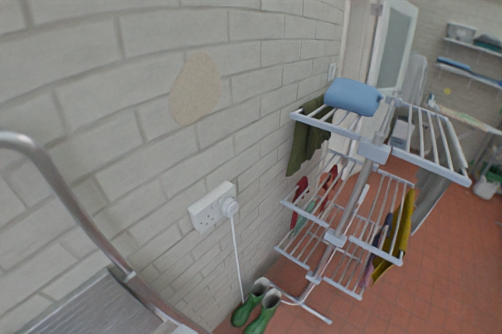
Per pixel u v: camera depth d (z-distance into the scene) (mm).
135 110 303
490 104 1745
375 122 1977
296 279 1371
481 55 1589
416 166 2448
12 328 189
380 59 1463
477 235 1430
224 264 794
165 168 399
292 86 673
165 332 632
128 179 338
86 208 284
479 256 1246
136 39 253
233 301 1116
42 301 237
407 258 1399
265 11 431
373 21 1300
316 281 900
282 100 656
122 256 342
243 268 993
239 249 851
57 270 257
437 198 472
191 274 625
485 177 1912
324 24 685
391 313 1066
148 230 416
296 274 1405
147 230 414
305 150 842
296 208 804
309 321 1112
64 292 275
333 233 692
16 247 192
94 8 186
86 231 262
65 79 198
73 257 281
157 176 389
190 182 472
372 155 457
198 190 505
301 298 1123
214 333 1059
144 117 321
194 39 331
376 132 440
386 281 1271
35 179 203
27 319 213
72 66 199
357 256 1484
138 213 380
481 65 1641
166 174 406
